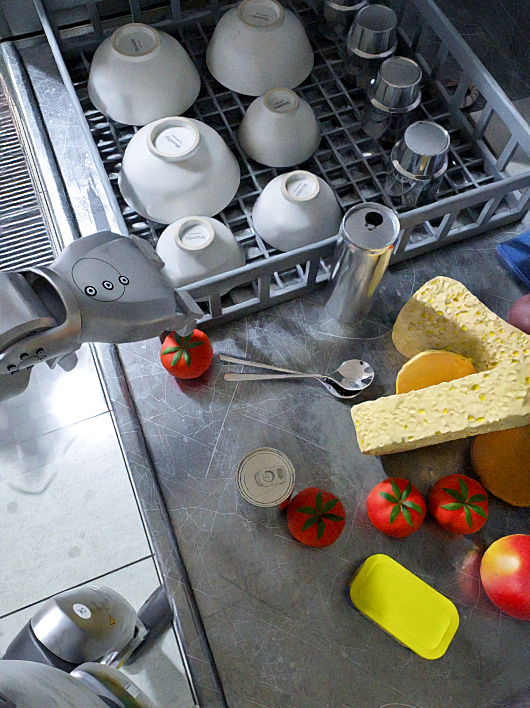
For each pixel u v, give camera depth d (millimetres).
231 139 787
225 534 579
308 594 558
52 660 674
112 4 872
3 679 389
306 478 604
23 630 708
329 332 675
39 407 1547
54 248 1757
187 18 859
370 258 548
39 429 1524
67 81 696
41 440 1511
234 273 592
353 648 540
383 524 550
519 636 548
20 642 695
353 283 593
